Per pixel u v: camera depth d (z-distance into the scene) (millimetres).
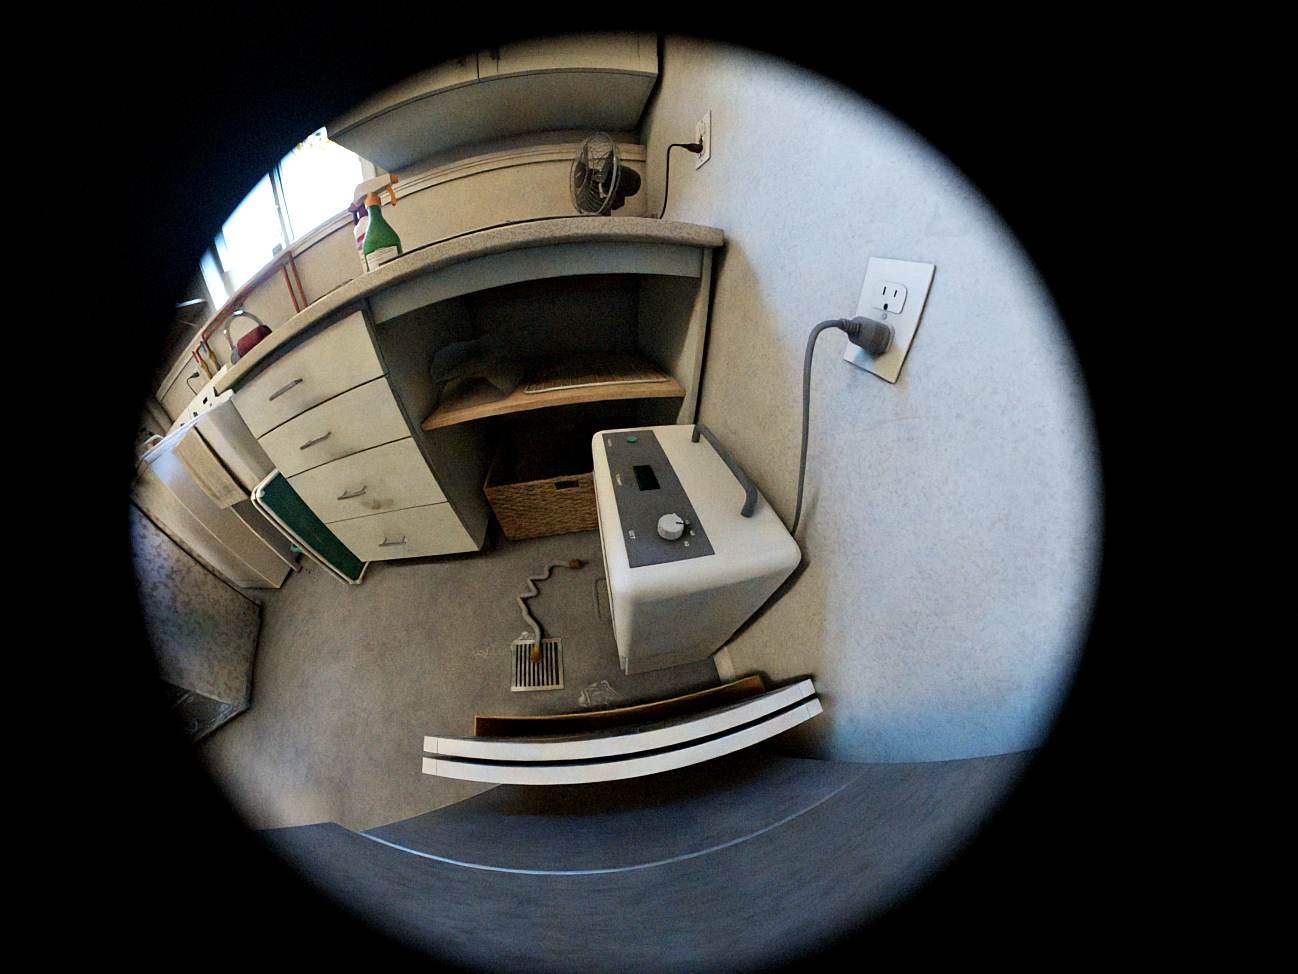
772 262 230
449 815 154
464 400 591
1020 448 51
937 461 120
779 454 341
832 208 112
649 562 252
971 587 92
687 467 366
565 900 55
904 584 158
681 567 248
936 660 112
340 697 459
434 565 862
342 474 486
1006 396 53
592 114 264
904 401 139
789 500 333
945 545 118
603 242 310
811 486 285
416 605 737
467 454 768
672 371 630
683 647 430
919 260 72
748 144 135
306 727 347
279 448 364
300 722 349
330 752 327
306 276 368
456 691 555
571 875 80
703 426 376
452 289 316
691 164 261
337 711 424
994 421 66
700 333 445
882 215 75
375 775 332
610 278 723
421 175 301
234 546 450
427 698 527
